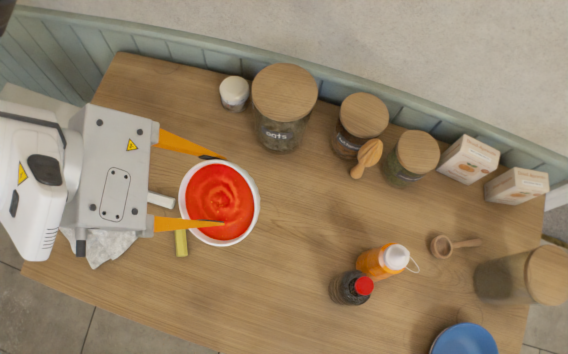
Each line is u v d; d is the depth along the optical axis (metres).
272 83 0.625
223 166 0.411
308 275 0.731
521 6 0.421
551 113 0.587
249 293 0.725
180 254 0.717
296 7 0.577
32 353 1.567
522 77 0.539
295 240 0.743
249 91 0.802
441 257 0.712
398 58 0.617
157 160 0.772
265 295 0.724
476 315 0.716
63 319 1.598
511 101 0.604
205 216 0.434
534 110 0.599
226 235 0.434
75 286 0.725
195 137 0.782
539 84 0.537
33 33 0.853
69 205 0.298
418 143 0.661
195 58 0.805
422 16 0.506
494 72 0.556
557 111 0.575
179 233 0.724
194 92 0.801
